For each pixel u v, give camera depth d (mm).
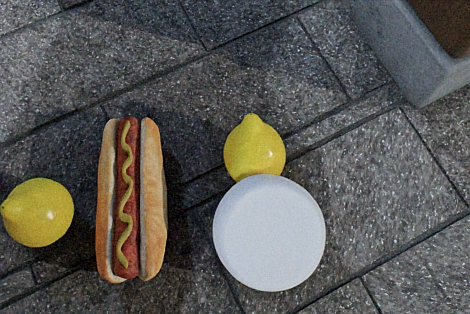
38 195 487
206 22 644
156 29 639
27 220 477
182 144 575
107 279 478
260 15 648
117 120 549
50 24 641
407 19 534
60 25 641
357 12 618
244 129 519
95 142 576
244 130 519
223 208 484
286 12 650
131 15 647
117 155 530
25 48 627
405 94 592
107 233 491
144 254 482
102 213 501
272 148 513
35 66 616
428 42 519
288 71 615
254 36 635
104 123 586
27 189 490
